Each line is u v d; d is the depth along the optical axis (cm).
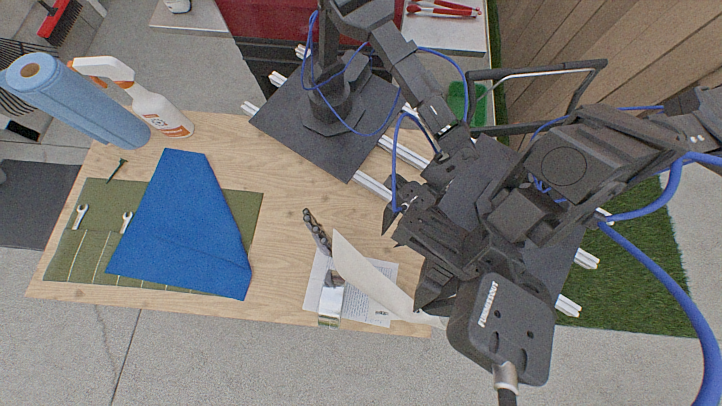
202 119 82.7
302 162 78.5
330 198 75.2
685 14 79.6
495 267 18.3
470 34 91.9
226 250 68.6
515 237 19.2
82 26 195.6
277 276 68.7
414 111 81.1
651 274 152.3
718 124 25.1
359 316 65.9
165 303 66.6
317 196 75.3
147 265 68.5
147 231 71.6
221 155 79.0
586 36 117.7
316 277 68.6
